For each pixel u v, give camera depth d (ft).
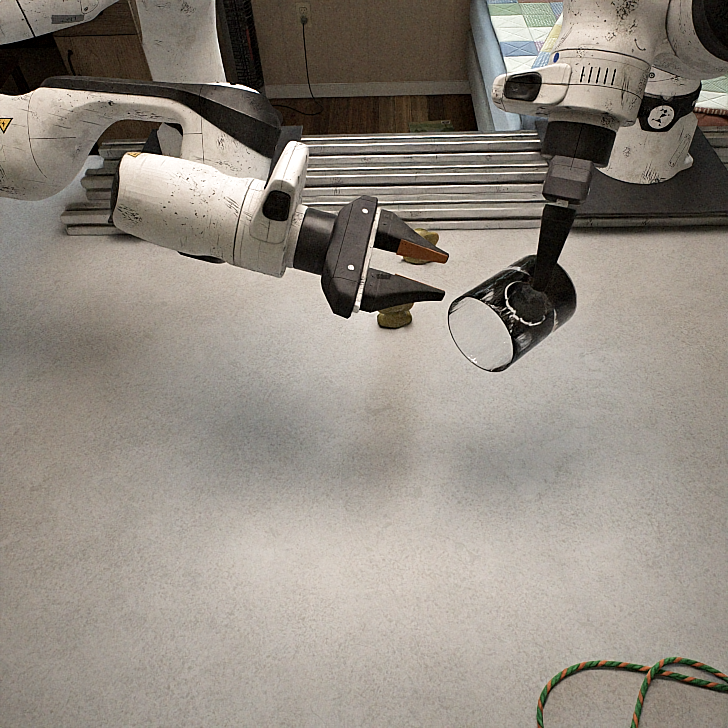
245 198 1.821
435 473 2.326
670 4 1.646
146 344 2.820
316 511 2.239
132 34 7.929
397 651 1.915
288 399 2.583
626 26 1.625
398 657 1.904
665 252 3.123
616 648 1.900
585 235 3.235
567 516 2.193
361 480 2.317
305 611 2.005
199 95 1.987
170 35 2.727
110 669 1.909
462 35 9.651
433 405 2.537
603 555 2.095
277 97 10.437
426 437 2.434
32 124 2.057
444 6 9.333
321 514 2.231
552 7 7.538
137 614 2.017
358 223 1.978
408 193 3.526
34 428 2.528
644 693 1.795
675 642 1.905
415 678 1.863
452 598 2.017
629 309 2.865
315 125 9.812
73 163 2.215
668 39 1.690
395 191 3.518
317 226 1.877
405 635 1.946
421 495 2.267
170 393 2.625
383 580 2.064
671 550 2.099
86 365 2.747
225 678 1.881
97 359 2.769
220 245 1.864
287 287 3.045
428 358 2.707
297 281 3.072
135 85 2.041
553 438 2.412
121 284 3.101
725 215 3.221
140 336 2.855
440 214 3.228
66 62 8.204
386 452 2.395
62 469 2.393
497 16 7.410
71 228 3.345
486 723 1.779
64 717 1.825
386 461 2.368
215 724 1.800
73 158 2.194
